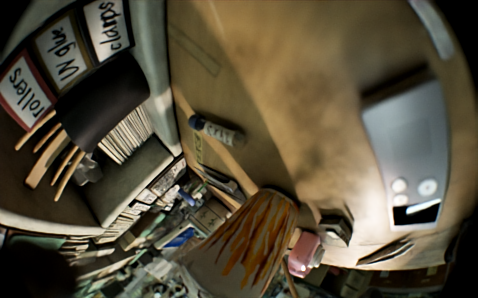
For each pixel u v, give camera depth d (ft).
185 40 0.314
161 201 1.314
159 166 0.850
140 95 0.444
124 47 0.296
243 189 0.741
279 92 0.268
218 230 0.433
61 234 0.311
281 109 0.292
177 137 0.802
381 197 0.228
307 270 0.557
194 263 0.333
